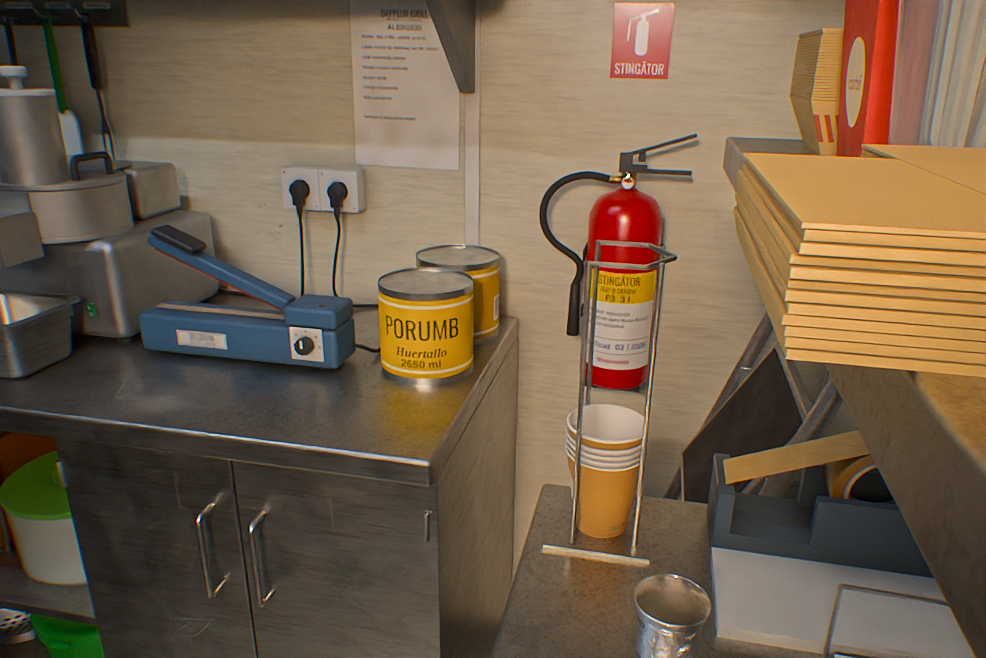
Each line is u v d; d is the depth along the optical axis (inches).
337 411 41.86
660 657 22.11
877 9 16.25
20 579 52.39
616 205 48.63
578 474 28.08
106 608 47.06
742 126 50.04
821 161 10.12
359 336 53.27
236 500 41.73
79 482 43.62
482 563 52.51
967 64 13.91
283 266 61.16
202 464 41.15
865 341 6.30
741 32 48.06
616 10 49.08
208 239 57.97
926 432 5.81
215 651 46.34
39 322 45.25
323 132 56.35
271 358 47.20
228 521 42.25
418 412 41.93
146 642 47.41
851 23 18.57
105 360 48.20
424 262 50.47
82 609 49.68
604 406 30.39
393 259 58.87
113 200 48.89
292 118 56.47
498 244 56.60
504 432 56.42
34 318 44.15
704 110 50.18
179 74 57.11
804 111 22.49
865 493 29.51
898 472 6.33
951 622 25.04
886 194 7.54
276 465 38.87
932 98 14.84
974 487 4.91
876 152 11.71
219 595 44.51
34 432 41.65
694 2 48.01
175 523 43.17
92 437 40.84
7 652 60.78
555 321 57.86
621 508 29.07
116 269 48.48
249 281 46.90
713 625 25.33
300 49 54.46
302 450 38.13
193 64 56.59
